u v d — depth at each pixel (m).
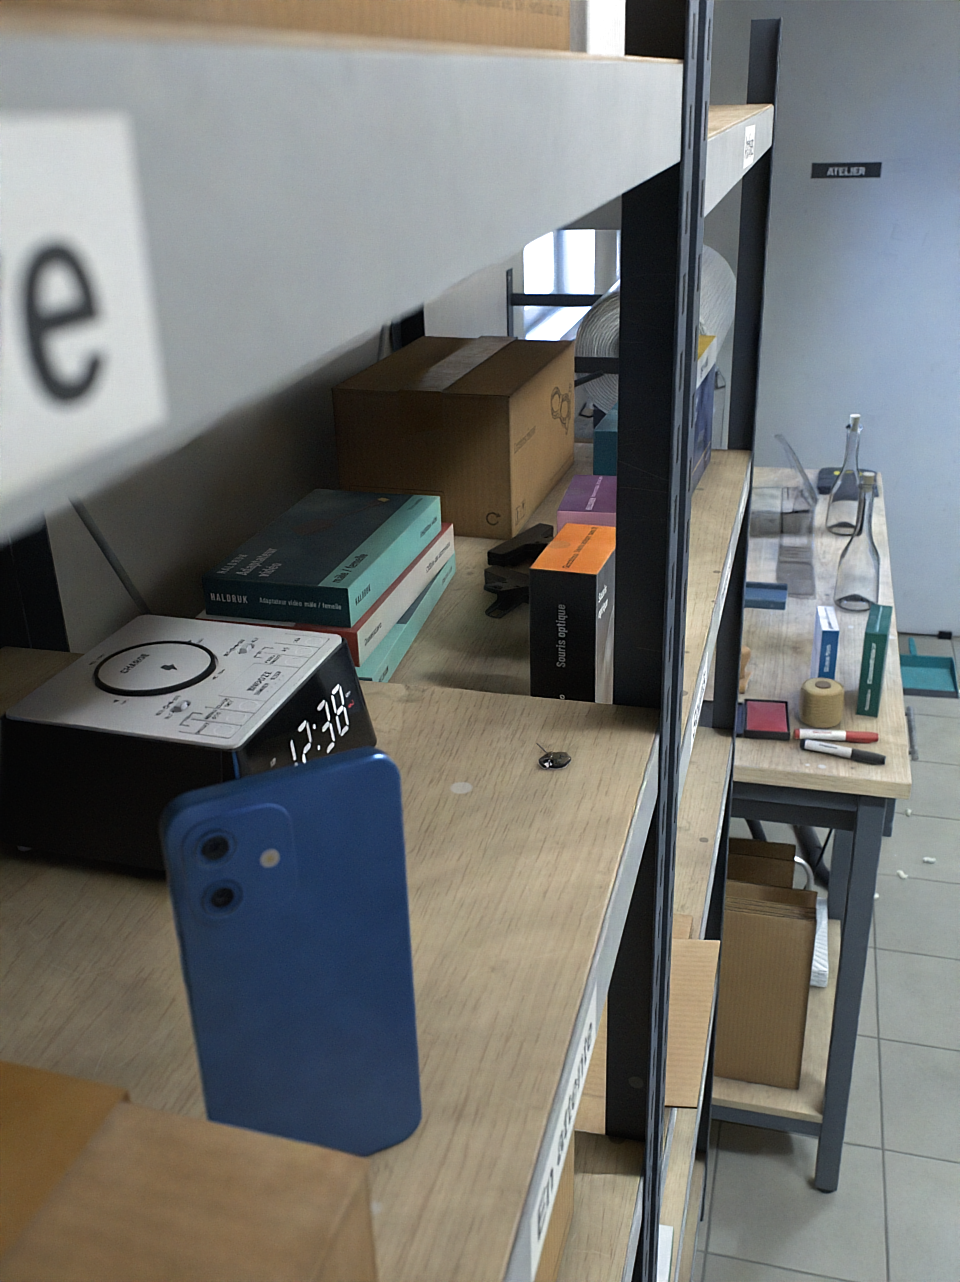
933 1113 2.367
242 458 1.252
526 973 0.531
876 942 2.836
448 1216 0.418
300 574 0.999
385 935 0.408
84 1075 0.483
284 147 0.165
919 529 4.203
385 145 0.202
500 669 1.035
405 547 1.093
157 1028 0.507
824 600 2.444
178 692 0.619
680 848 1.518
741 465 1.554
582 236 3.050
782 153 3.837
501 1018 0.506
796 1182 2.229
